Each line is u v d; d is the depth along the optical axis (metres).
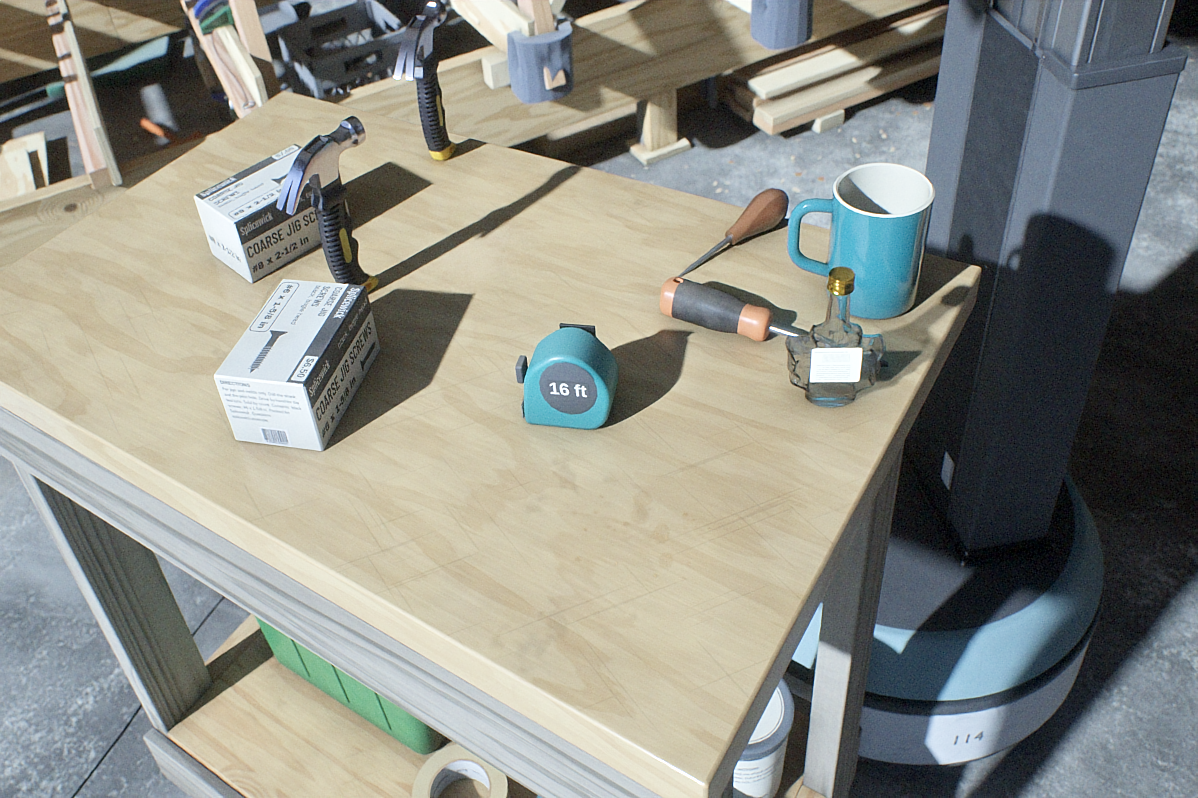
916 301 0.888
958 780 1.492
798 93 2.907
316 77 2.990
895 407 0.795
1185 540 1.754
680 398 0.831
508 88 2.602
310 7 4.104
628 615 0.681
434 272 1.005
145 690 1.357
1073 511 1.485
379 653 0.765
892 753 1.445
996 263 1.234
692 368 0.857
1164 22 1.017
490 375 0.880
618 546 0.725
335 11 3.246
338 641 0.801
